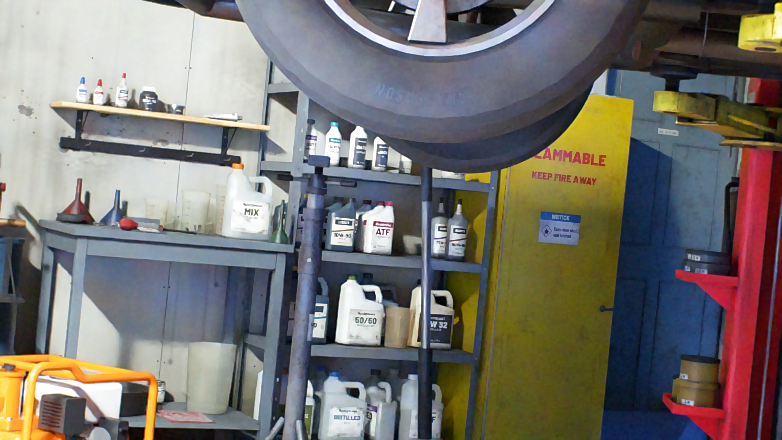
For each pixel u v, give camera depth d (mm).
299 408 4467
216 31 6180
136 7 6030
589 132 6436
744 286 4521
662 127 7284
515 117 2221
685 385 4552
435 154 3784
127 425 4730
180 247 5577
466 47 2216
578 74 2206
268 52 2261
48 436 4541
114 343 6061
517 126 2265
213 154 6180
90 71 5963
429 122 2218
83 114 5960
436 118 2213
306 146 5990
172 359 6169
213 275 6227
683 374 4574
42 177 5903
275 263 5743
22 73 5849
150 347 6126
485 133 2245
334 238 6072
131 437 6111
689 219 7380
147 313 6114
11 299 5216
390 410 6236
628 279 7243
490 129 2236
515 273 6313
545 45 2198
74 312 5414
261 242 5690
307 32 2222
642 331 7293
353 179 6469
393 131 2249
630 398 7283
